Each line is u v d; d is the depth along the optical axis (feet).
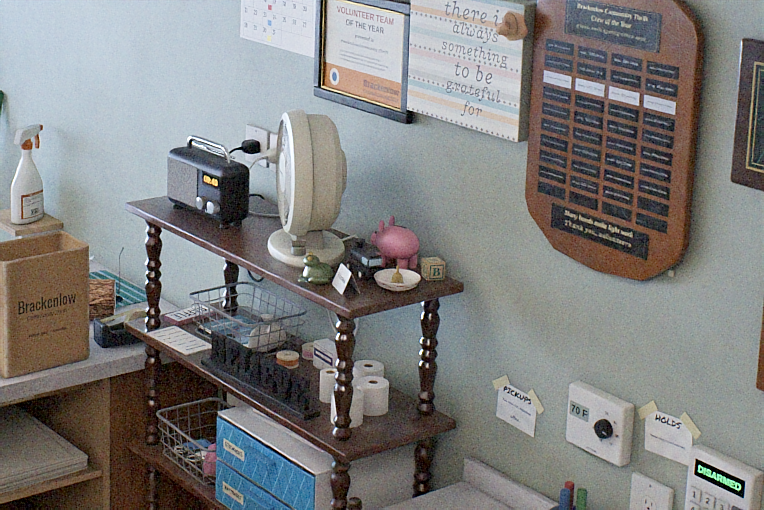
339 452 9.259
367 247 10.215
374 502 9.870
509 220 9.285
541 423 9.219
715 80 7.924
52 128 14.114
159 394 11.291
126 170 13.060
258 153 11.344
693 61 7.920
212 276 12.099
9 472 11.326
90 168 13.584
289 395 9.896
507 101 9.010
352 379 9.335
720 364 8.066
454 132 9.617
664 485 8.448
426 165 9.867
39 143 14.115
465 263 9.647
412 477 10.035
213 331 10.497
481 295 9.553
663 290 8.343
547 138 8.833
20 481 11.326
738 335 7.952
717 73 7.909
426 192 9.891
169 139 12.436
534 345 9.207
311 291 9.349
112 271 13.395
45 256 11.051
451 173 9.677
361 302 9.174
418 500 9.489
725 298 8.000
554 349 9.071
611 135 8.433
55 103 14.017
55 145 14.096
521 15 8.771
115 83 13.074
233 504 10.335
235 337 10.943
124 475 11.787
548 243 9.032
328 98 10.520
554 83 8.745
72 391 11.954
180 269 12.488
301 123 9.740
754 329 7.864
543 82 8.821
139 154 12.854
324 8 10.484
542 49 8.802
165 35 12.335
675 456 8.370
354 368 10.066
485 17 9.090
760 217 7.771
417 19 9.594
